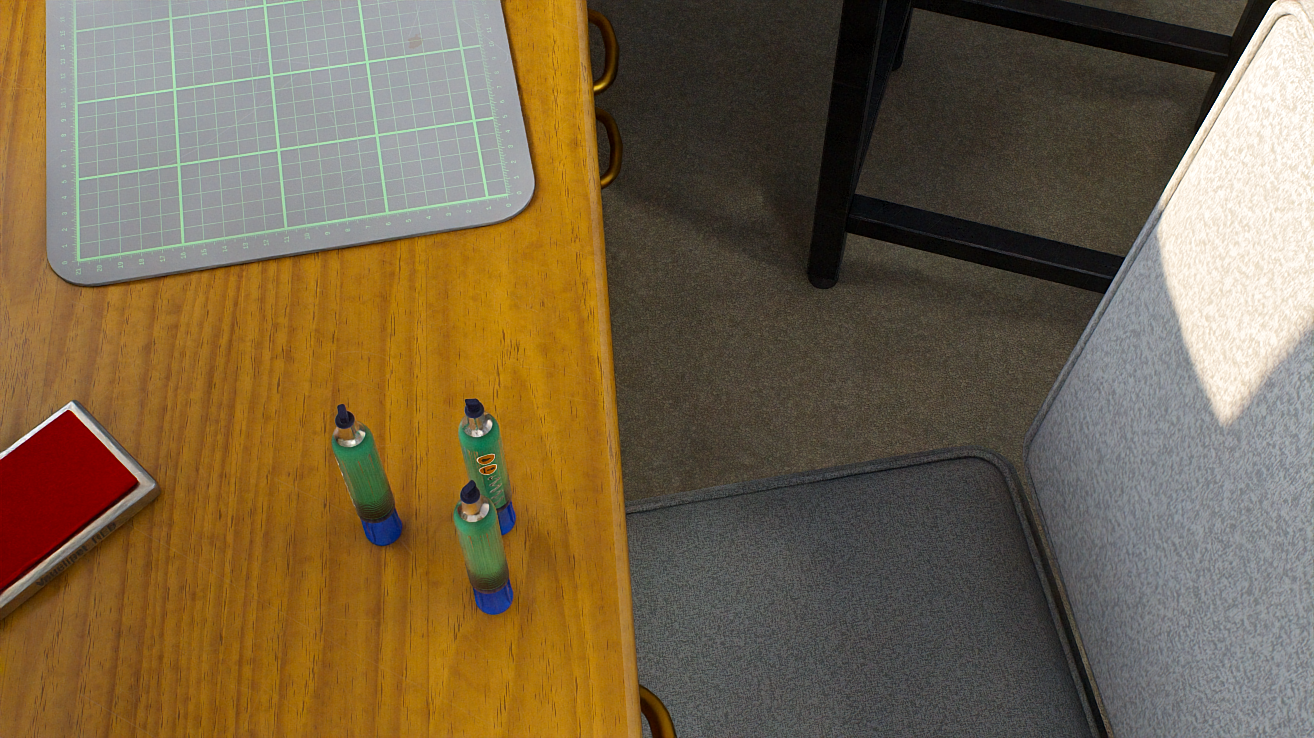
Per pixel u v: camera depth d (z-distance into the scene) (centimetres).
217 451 73.4
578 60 85.3
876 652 98.1
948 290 167.6
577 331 76.7
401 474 72.8
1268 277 70.6
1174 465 81.4
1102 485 90.2
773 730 96.5
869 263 169.3
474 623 69.2
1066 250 153.7
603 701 67.4
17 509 70.3
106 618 69.3
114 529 71.1
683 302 166.8
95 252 78.7
